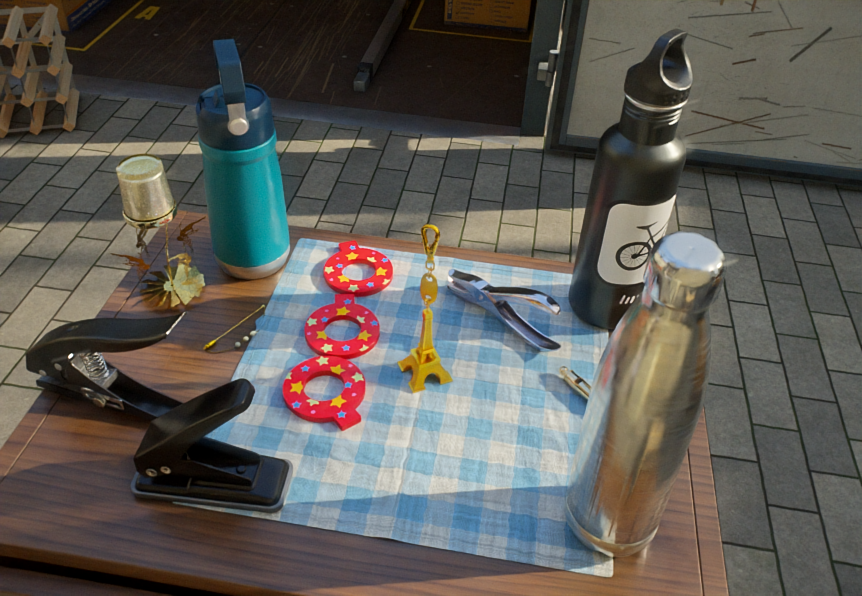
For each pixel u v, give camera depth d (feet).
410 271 2.707
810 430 5.685
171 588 2.482
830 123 7.720
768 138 7.917
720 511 5.139
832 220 7.691
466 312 2.562
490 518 1.991
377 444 2.148
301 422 2.195
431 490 2.046
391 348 2.424
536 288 2.668
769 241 7.387
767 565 4.863
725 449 5.521
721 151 8.083
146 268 2.438
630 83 2.080
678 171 2.181
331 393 2.278
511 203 7.679
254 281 2.639
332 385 2.301
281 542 1.921
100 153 8.040
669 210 2.275
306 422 2.195
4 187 7.524
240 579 1.845
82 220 7.186
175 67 9.541
